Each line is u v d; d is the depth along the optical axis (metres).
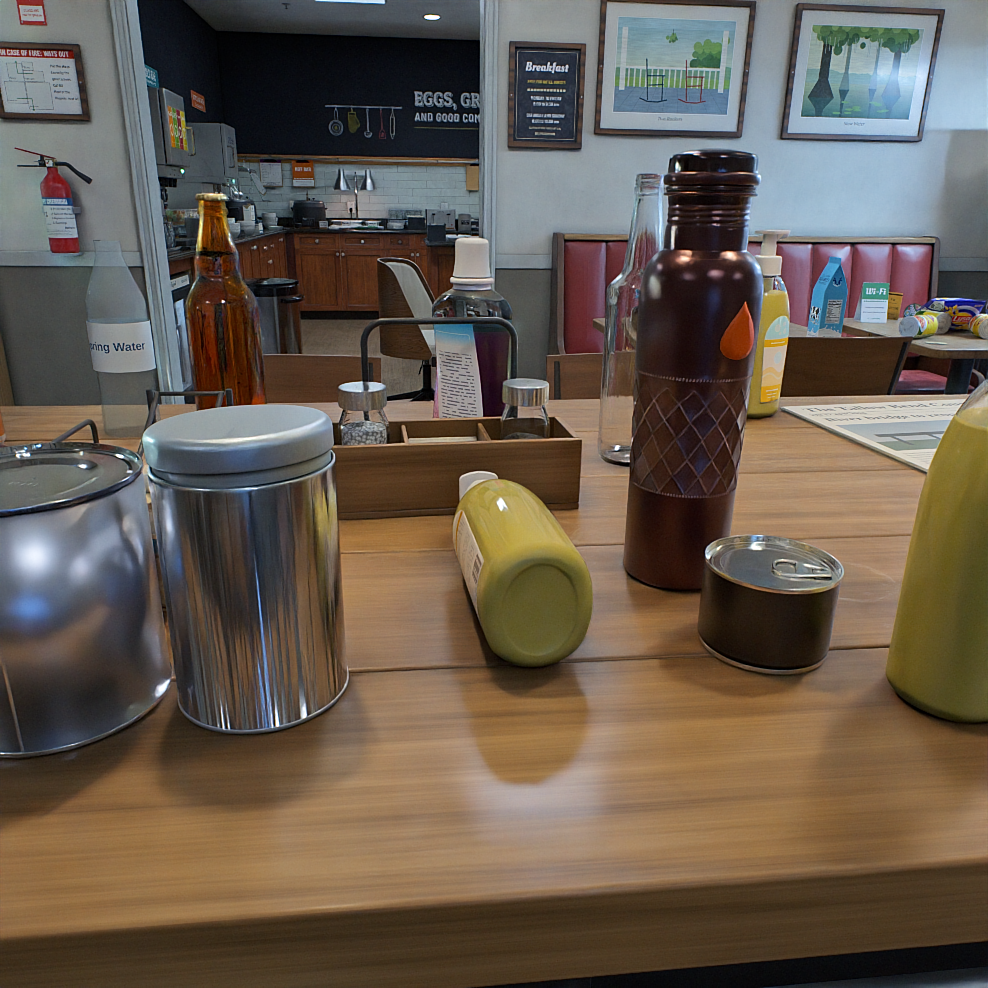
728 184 0.453
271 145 8.386
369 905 0.292
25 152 3.305
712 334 0.471
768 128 3.589
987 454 0.359
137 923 0.283
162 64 6.138
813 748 0.379
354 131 8.426
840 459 0.820
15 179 3.334
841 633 0.483
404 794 0.346
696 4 3.371
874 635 0.481
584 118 3.492
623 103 3.477
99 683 0.371
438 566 0.565
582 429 0.918
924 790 0.353
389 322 0.673
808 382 2.073
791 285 3.677
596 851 0.317
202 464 0.338
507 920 0.299
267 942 0.290
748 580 0.439
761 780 0.358
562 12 3.345
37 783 0.350
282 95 8.241
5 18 3.143
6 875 0.302
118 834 0.322
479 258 0.715
